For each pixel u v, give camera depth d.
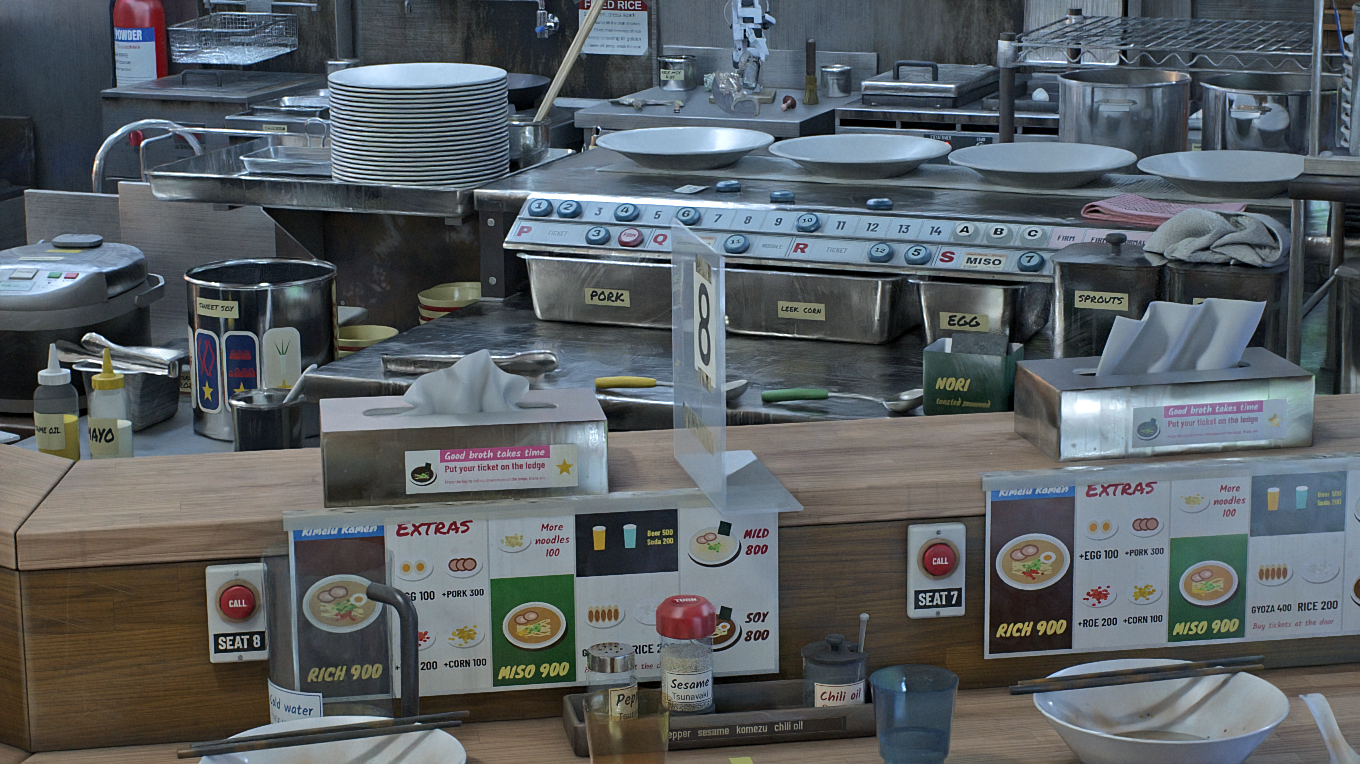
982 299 4.022
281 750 2.370
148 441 4.363
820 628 2.629
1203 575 2.674
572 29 7.909
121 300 4.665
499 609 2.568
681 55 7.755
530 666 2.584
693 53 7.790
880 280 4.060
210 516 2.522
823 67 7.562
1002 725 2.571
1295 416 2.704
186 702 2.544
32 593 2.500
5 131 8.632
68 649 2.516
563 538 2.563
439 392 2.614
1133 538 2.654
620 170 4.578
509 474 2.559
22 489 2.618
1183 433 2.685
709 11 7.768
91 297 4.593
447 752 2.334
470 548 2.551
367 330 4.742
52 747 2.533
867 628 2.636
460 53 8.053
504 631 2.573
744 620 2.608
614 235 4.269
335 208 4.565
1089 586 2.657
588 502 2.560
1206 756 2.332
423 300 4.671
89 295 4.590
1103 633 2.670
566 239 4.286
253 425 4.052
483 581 2.560
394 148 4.515
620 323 4.250
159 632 2.527
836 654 2.553
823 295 4.112
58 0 8.533
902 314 4.143
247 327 4.303
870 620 2.635
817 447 2.733
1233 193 4.224
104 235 5.285
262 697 2.555
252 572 2.515
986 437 2.762
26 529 2.488
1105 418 2.666
